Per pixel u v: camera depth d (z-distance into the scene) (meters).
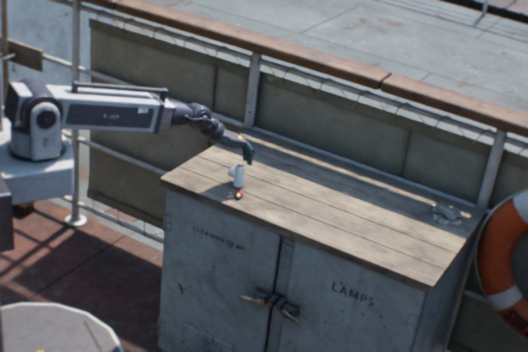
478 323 2.901
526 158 2.573
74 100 2.159
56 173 2.137
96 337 2.691
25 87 2.127
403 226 2.511
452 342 2.988
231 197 2.551
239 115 3.095
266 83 2.971
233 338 2.732
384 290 2.347
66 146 2.250
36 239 3.590
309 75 2.835
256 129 3.035
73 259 3.491
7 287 3.265
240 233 2.542
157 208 3.493
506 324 2.712
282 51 2.786
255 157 2.808
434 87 2.642
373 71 2.706
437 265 2.339
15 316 2.732
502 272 2.618
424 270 2.309
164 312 2.857
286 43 2.854
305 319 2.540
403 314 2.345
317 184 2.687
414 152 2.779
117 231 3.723
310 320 2.531
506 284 2.631
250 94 2.978
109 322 3.154
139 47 3.215
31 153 2.125
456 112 2.545
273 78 2.945
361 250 2.366
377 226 2.494
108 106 2.221
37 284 3.308
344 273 2.397
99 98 2.209
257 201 2.547
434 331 2.636
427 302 2.339
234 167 2.727
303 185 2.671
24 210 3.731
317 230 2.436
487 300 2.717
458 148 2.693
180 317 2.825
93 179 3.638
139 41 3.193
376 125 2.809
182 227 2.658
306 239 2.406
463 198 2.750
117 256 3.550
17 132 2.136
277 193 2.605
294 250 2.459
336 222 2.488
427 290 2.260
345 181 2.728
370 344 2.447
